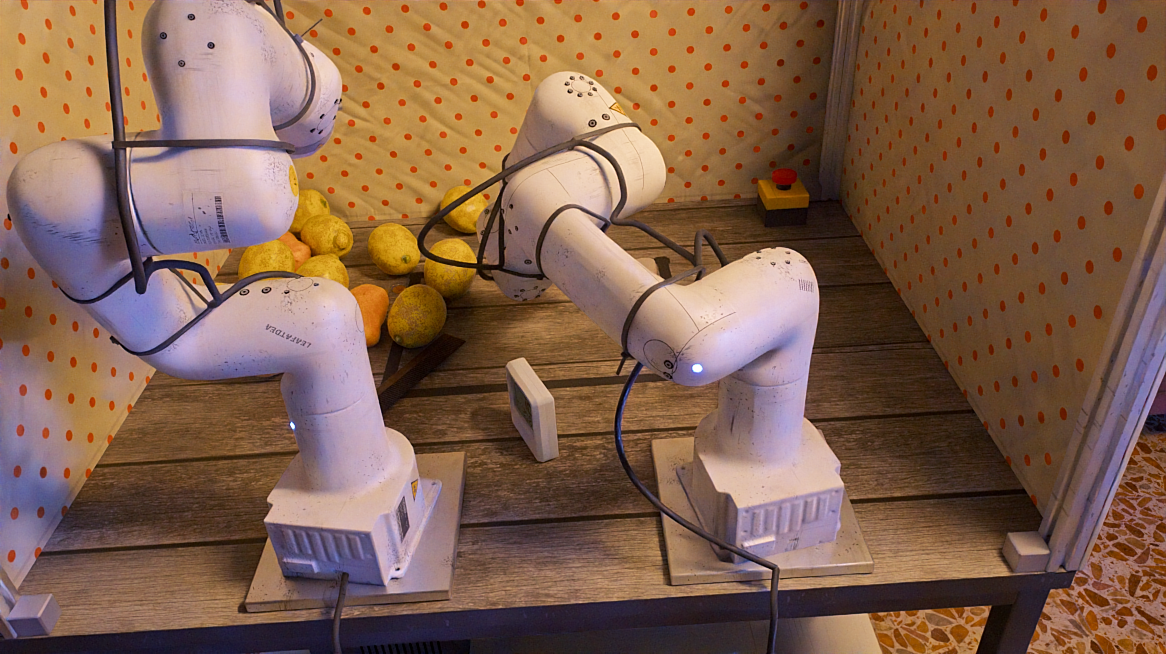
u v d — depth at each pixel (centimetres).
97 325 100.3
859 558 80.4
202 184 51.9
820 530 80.9
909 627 163.9
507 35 131.0
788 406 76.5
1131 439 70.8
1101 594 168.1
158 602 81.6
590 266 70.0
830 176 143.8
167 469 97.1
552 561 83.6
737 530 77.9
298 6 127.4
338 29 129.4
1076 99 75.5
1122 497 188.8
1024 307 86.5
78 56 99.7
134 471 97.0
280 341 70.0
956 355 103.0
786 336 71.4
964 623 164.0
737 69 135.4
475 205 137.2
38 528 87.4
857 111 133.2
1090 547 78.0
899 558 82.0
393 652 123.3
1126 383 67.4
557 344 114.0
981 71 92.5
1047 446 83.7
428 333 111.8
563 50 132.6
